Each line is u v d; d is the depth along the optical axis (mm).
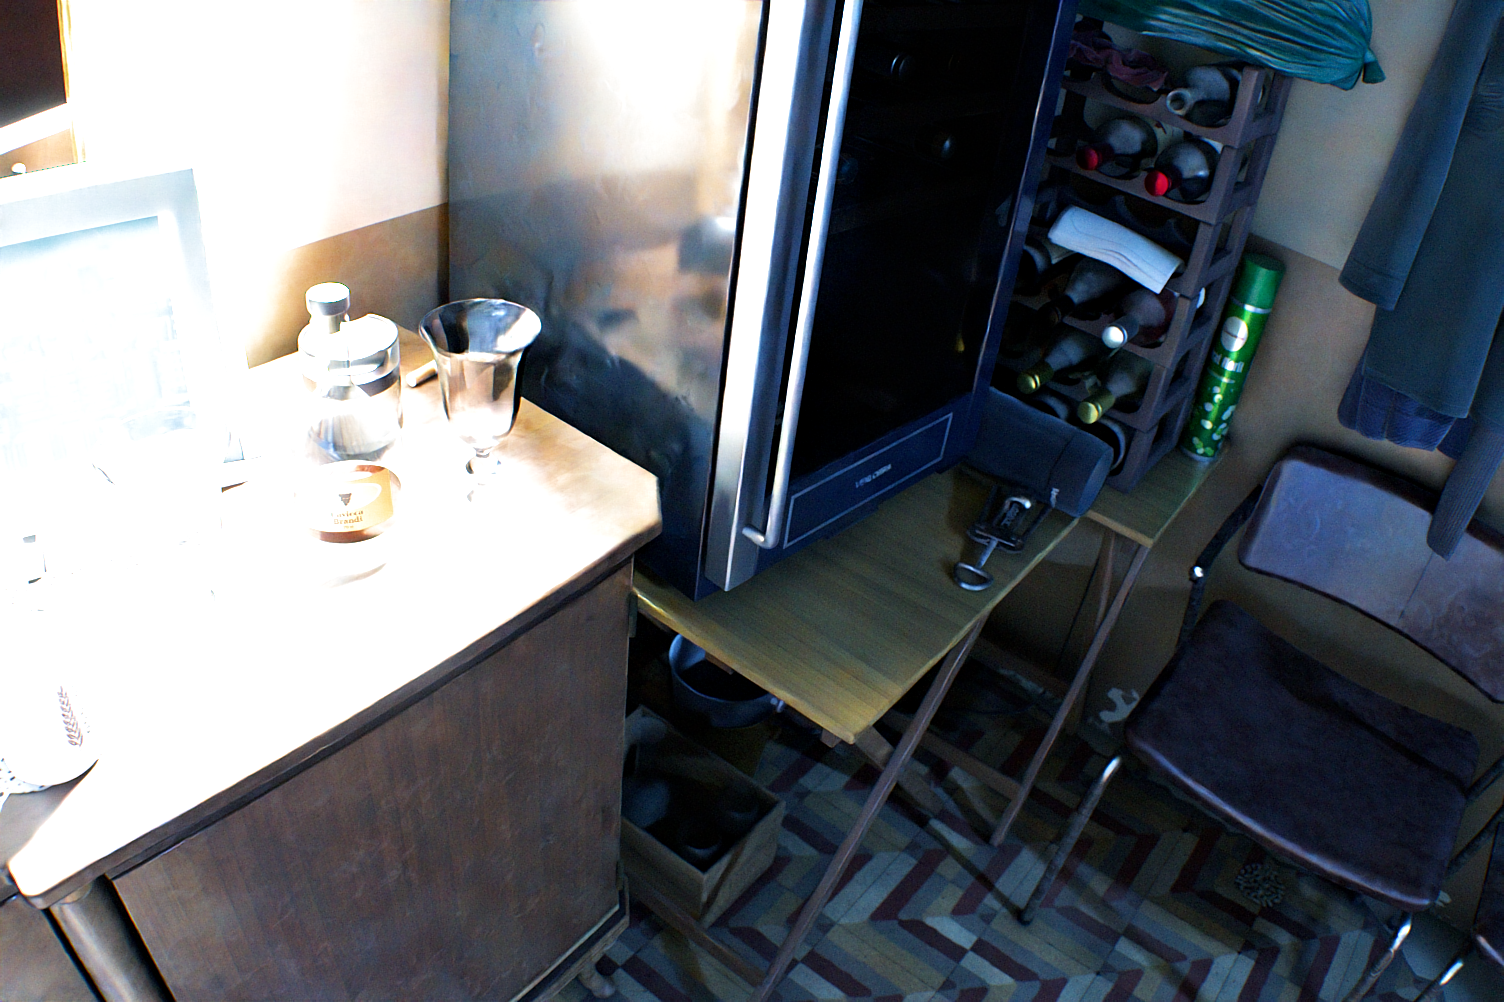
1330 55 1181
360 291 1269
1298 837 1359
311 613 849
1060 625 2119
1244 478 1758
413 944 1008
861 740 1344
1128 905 1790
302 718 757
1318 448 1654
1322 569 1605
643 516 1015
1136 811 1976
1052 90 1175
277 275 1162
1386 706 1595
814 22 843
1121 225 1420
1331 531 1586
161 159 824
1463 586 1474
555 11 1028
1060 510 1467
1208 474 1626
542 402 1279
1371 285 1342
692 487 1134
